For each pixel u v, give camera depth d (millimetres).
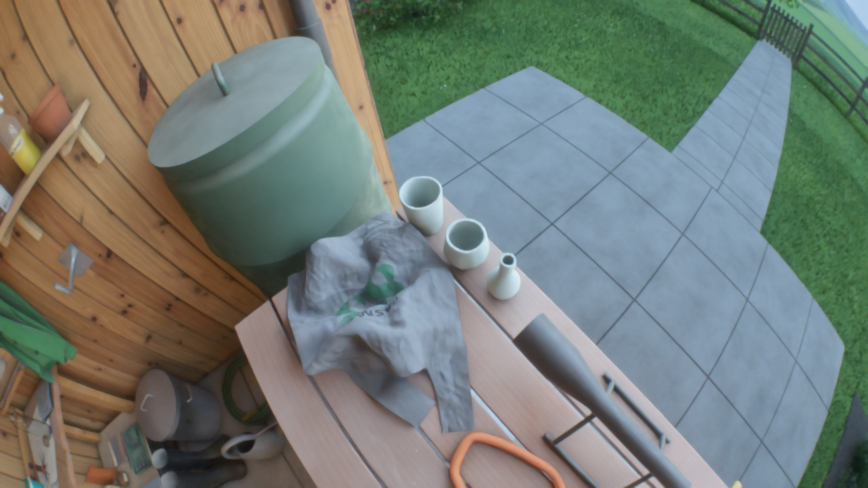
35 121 252
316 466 431
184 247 922
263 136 457
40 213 413
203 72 635
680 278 1502
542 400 470
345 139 625
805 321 1211
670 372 1265
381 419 472
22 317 385
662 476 297
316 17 693
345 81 968
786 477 766
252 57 559
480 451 437
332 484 416
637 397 450
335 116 584
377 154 1292
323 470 428
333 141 587
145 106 564
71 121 343
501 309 554
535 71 2534
